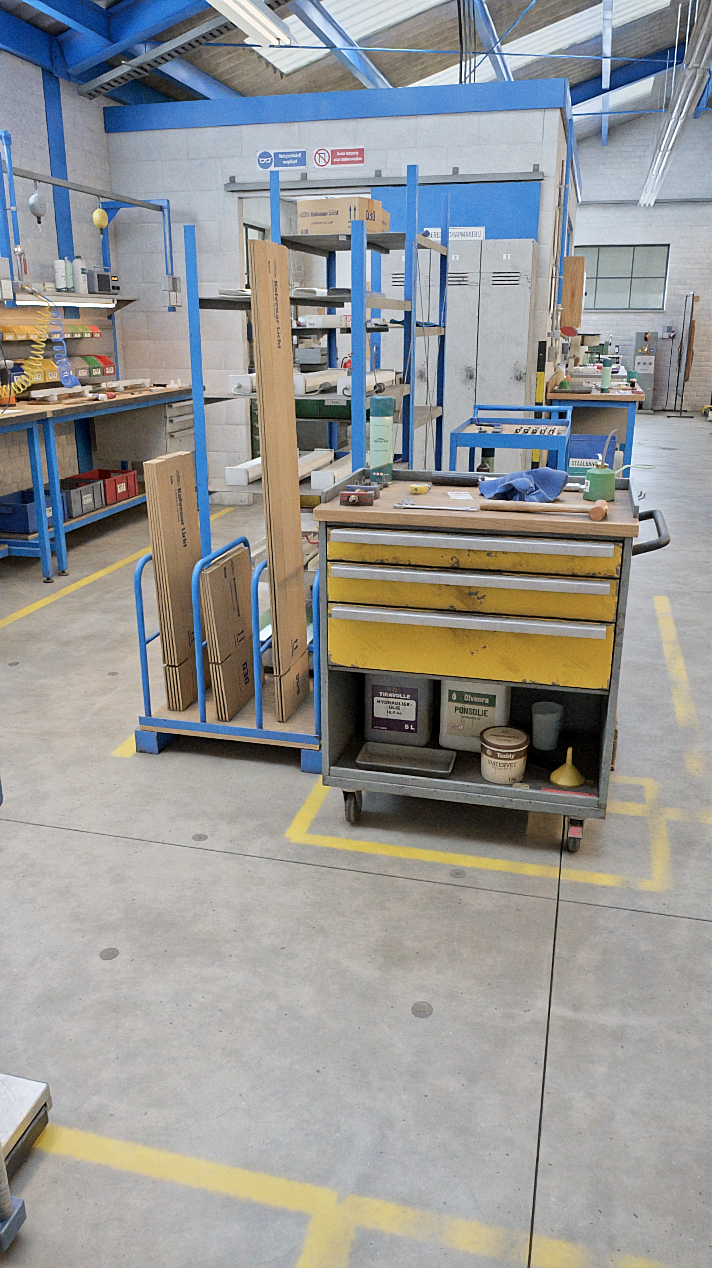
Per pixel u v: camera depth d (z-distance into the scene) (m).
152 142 6.295
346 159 6.018
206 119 6.123
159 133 6.265
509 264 5.481
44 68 5.566
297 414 4.014
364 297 2.888
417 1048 1.746
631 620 4.270
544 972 1.951
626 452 6.486
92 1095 1.637
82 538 5.914
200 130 6.192
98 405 5.145
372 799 2.666
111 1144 1.538
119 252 6.595
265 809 2.611
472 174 5.811
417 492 2.401
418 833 2.487
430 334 4.086
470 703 2.534
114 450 6.305
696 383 14.408
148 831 2.497
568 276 7.733
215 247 6.415
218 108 6.082
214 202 6.320
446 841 2.448
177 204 6.386
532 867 2.330
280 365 2.724
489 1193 1.451
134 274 6.619
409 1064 1.708
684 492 7.516
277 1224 1.400
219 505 6.980
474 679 2.263
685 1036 1.772
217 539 5.879
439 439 4.651
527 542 2.083
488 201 5.839
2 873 2.304
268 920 2.124
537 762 2.496
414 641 2.262
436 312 5.671
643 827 2.514
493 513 2.155
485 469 4.333
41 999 1.872
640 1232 1.385
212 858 2.371
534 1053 1.733
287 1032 1.786
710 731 3.106
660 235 13.884
